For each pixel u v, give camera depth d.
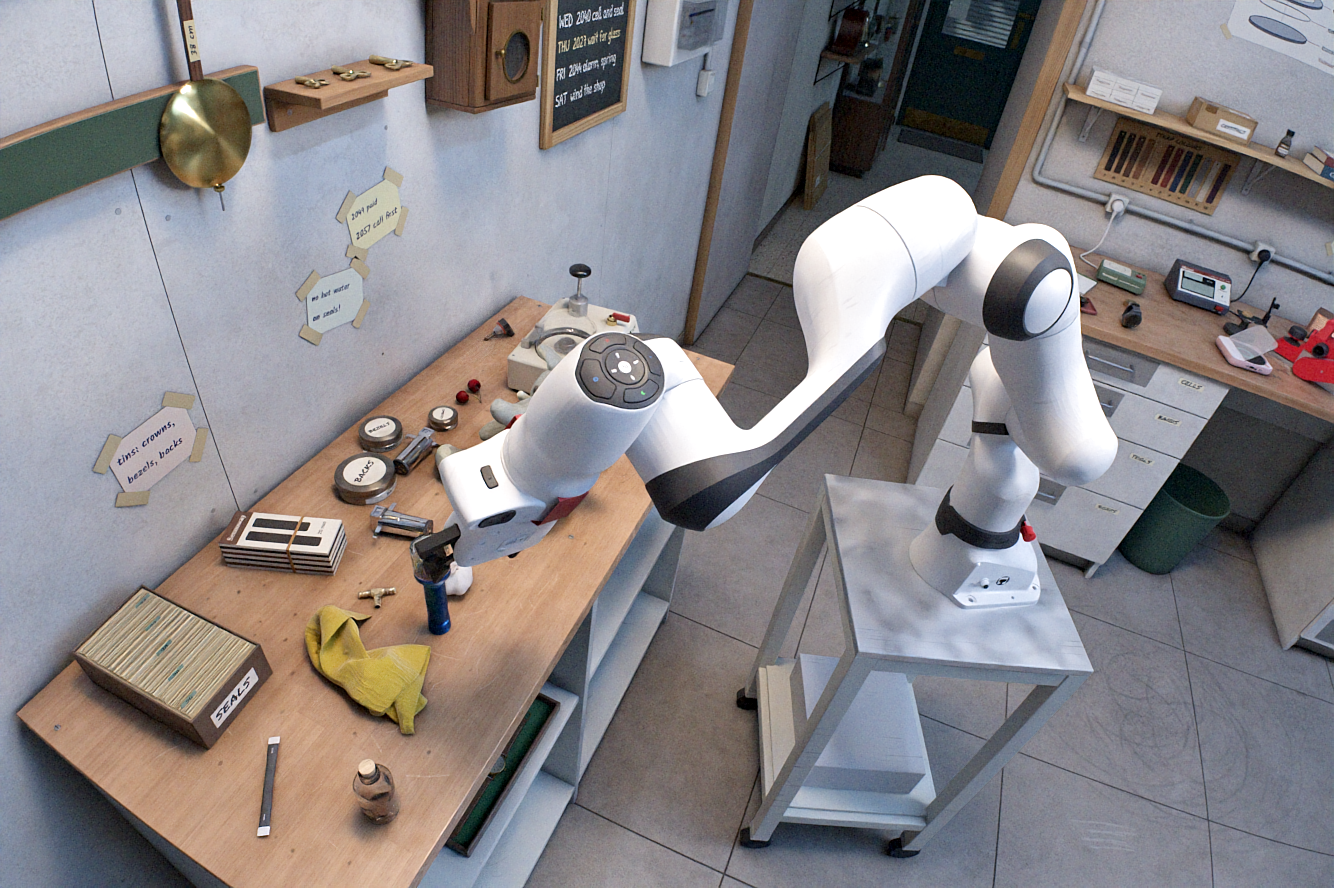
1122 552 2.407
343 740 0.758
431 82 1.046
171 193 0.728
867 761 1.393
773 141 3.286
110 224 0.673
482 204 1.318
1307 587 2.108
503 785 1.121
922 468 2.311
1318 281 2.021
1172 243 2.166
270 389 0.974
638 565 1.519
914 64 6.393
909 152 6.040
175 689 0.708
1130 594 2.264
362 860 0.664
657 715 1.762
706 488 0.566
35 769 0.757
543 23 1.285
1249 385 1.729
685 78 2.078
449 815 0.712
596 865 1.468
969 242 0.657
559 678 1.260
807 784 1.432
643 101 1.850
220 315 0.850
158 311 0.763
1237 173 1.974
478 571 0.963
